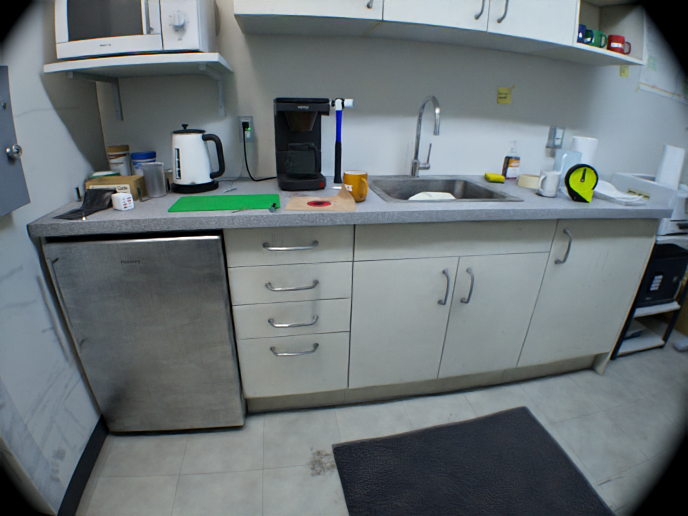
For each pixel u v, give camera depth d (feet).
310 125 4.146
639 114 5.679
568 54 4.544
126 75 4.112
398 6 3.585
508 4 3.712
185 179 4.049
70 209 3.462
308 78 4.730
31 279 3.058
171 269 3.402
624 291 4.724
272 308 3.904
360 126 5.097
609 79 5.338
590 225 4.143
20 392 2.733
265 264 3.678
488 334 4.574
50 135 3.375
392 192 5.145
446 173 5.593
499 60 4.991
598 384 5.202
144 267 3.349
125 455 3.980
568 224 4.081
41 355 3.118
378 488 3.747
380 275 3.950
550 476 3.777
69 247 3.146
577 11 3.826
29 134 3.019
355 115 5.024
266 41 4.459
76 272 3.254
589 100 5.443
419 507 3.529
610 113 5.592
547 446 4.180
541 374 5.427
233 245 3.540
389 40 4.679
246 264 3.645
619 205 4.107
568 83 5.277
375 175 5.330
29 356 2.933
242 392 4.431
